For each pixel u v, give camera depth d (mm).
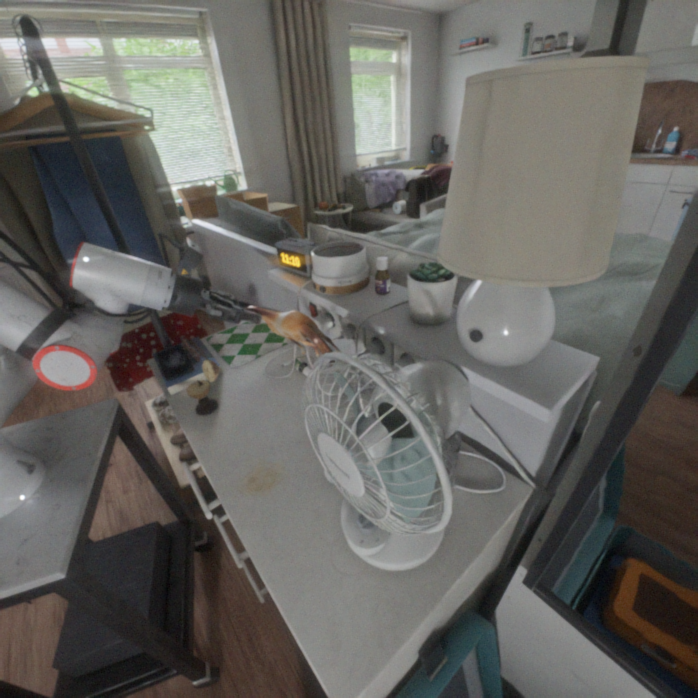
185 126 2910
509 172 275
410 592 423
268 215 1138
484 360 413
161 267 575
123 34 2487
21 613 1059
